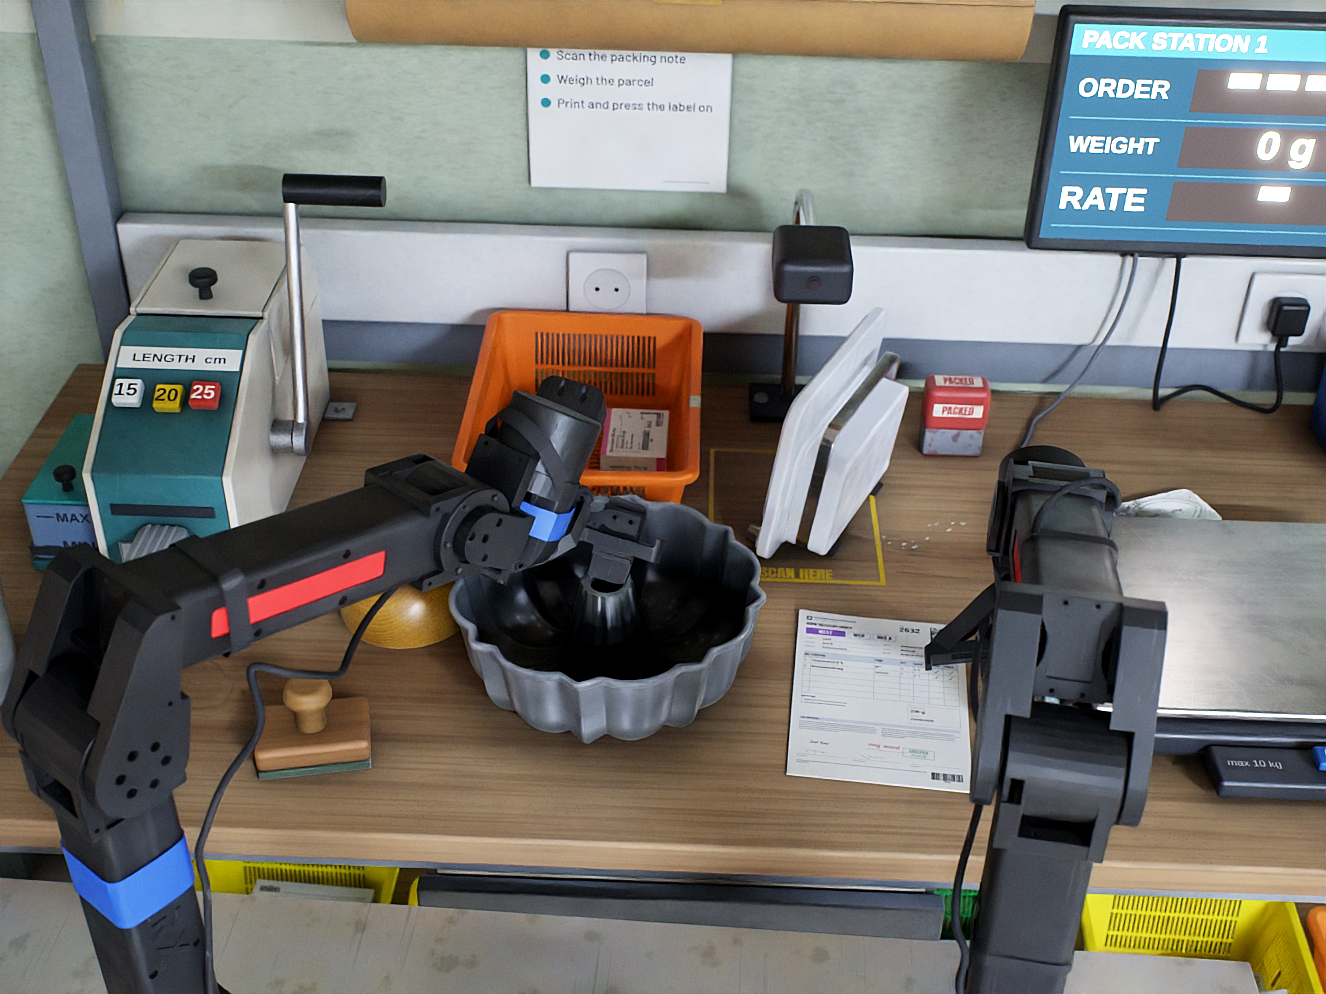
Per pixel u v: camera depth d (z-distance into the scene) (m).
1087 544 0.909
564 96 1.651
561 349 1.721
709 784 1.270
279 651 1.394
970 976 0.898
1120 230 1.505
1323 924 1.933
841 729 1.323
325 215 1.746
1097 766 0.803
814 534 1.492
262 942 1.184
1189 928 2.026
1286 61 1.408
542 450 1.009
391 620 1.381
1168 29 1.395
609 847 1.217
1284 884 1.215
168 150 1.709
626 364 1.803
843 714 1.338
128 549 1.421
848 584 1.488
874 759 1.294
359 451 1.659
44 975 1.156
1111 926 1.971
